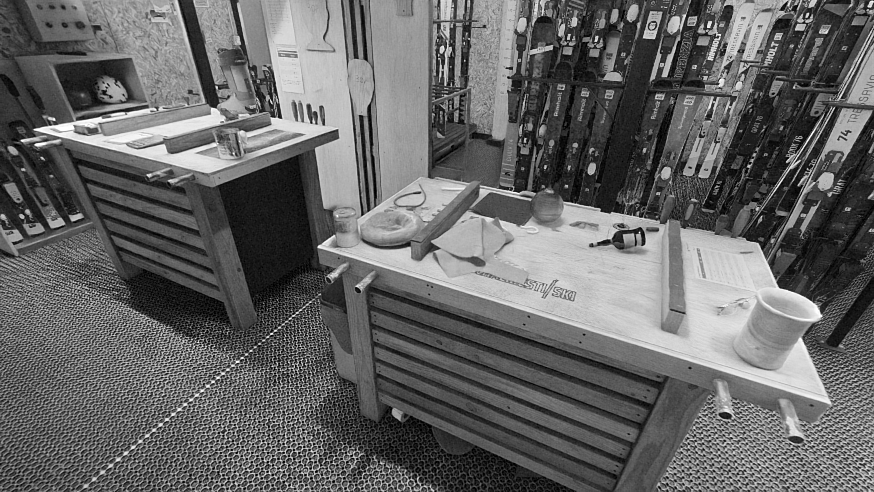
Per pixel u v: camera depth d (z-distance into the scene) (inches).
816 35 84.33
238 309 79.39
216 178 61.65
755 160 99.73
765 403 32.45
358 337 55.50
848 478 58.01
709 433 63.88
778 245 75.93
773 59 113.44
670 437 39.52
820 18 82.73
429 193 63.89
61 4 109.87
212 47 156.61
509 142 99.82
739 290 42.56
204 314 86.42
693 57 75.66
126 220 83.82
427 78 89.66
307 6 94.06
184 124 85.08
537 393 45.72
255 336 80.88
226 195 72.83
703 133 158.06
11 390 68.76
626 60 80.62
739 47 149.26
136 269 97.92
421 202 60.79
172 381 70.84
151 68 138.96
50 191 121.03
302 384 70.74
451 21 156.96
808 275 75.44
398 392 58.48
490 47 188.45
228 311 80.95
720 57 153.03
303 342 80.09
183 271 83.10
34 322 83.20
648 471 42.96
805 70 87.64
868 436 63.95
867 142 70.17
